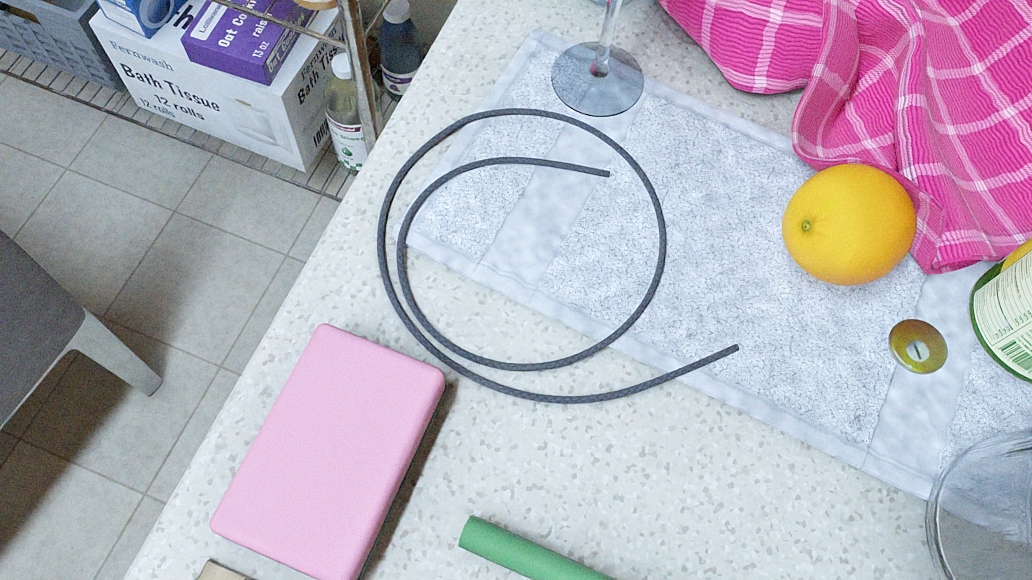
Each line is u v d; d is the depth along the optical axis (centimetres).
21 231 146.1
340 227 46.3
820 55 44.6
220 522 36.3
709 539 40.0
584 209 47.0
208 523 39.2
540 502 40.3
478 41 52.4
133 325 139.6
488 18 53.3
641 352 43.5
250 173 153.4
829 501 41.0
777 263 46.1
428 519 39.7
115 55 129.1
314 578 37.9
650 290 44.6
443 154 48.7
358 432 38.3
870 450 41.8
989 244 44.9
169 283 143.2
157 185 151.4
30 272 94.1
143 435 131.8
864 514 40.8
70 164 152.4
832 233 40.6
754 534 40.2
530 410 42.3
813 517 40.6
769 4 47.6
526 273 45.1
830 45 44.9
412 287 44.9
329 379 39.4
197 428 132.7
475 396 42.5
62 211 148.2
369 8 151.3
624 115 49.9
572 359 43.0
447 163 47.9
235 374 136.8
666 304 44.7
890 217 40.3
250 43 117.2
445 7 143.1
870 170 41.6
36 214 147.7
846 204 40.4
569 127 49.4
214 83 124.0
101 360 117.1
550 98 50.2
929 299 45.6
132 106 158.5
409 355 43.2
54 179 150.9
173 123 157.3
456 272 45.4
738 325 44.4
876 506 41.0
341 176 154.1
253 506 36.7
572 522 40.0
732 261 46.1
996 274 43.4
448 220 46.3
